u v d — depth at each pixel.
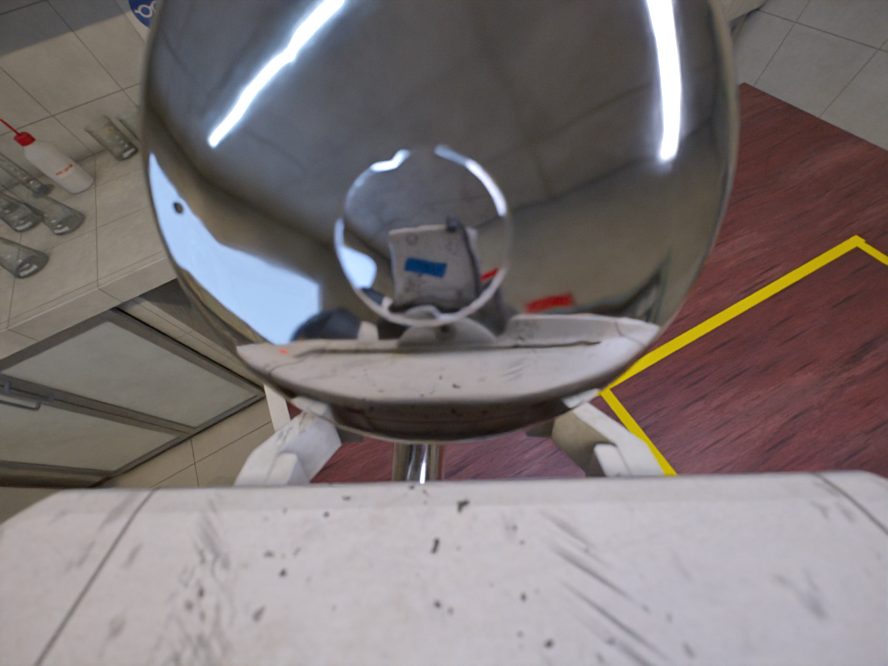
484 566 0.060
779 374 0.509
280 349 0.080
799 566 0.057
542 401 0.084
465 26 0.055
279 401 0.585
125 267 0.797
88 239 0.862
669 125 0.060
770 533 0.061
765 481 0.070
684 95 0.058
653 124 0.060
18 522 0.072
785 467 0.452
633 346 0.078
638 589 0.056
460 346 0.078
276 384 0.086
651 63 0.056
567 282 0.071
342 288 0.073
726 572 0.057
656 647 0.050
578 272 0.070
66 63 0.897
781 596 0.054
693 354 0.538
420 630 0.053
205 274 0.074
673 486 0.070
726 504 0.066
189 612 0.057
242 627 0.055
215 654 0.052
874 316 0.534
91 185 0.979
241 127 0.062
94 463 1.258
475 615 0.054
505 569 0.059
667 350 0.546
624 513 0.066
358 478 0.508
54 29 0.847
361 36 0.056
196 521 0.069
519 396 0.083
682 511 0.065
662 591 0.056
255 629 0.055
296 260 0.071
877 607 0.052
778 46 1.162
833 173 0.679
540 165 0.062
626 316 0.074
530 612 0.054
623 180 0.063
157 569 0.063
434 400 0.084
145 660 0.052
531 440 0.505
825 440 0.461
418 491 0.073
